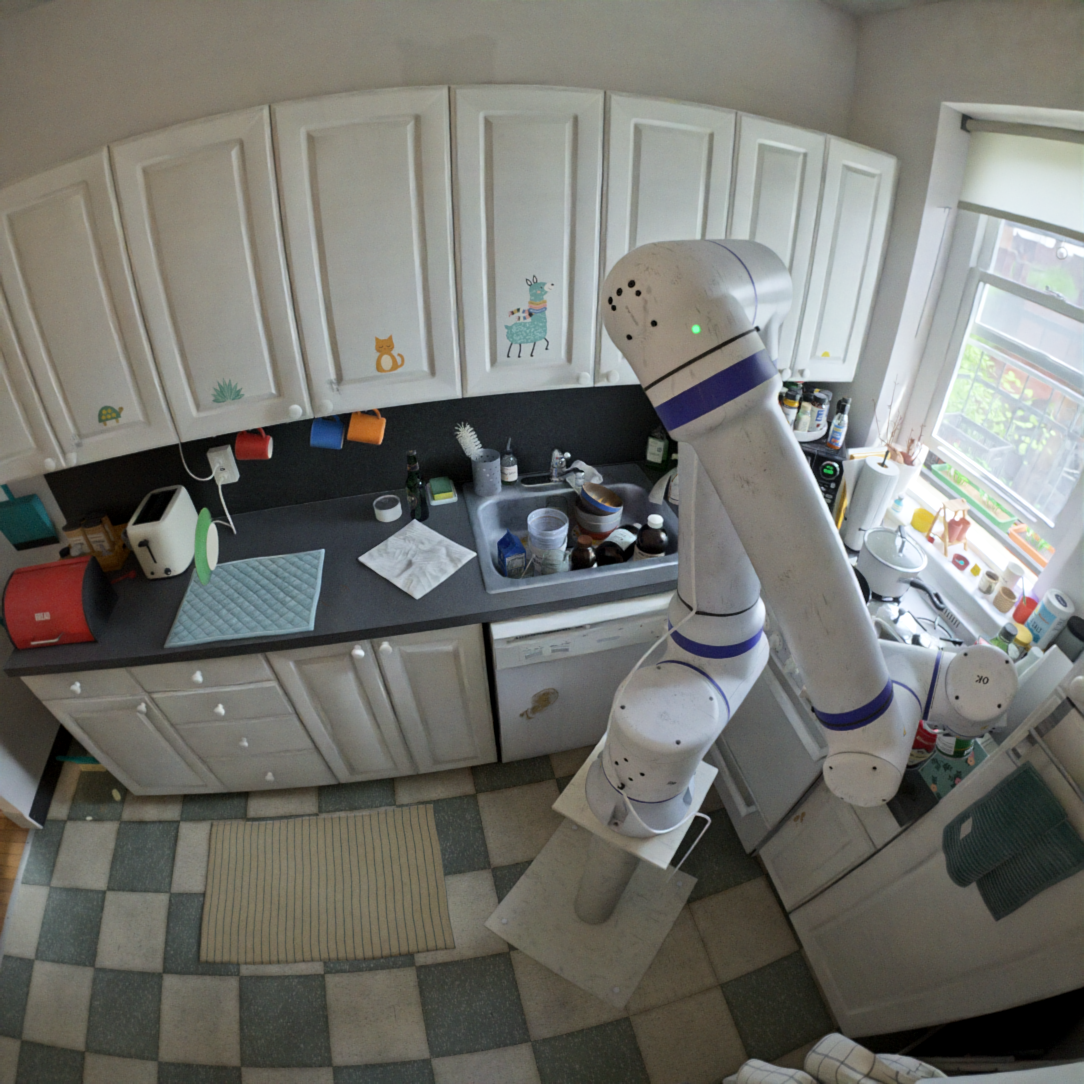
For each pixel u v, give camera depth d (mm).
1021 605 1097
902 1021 778
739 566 695
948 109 933
